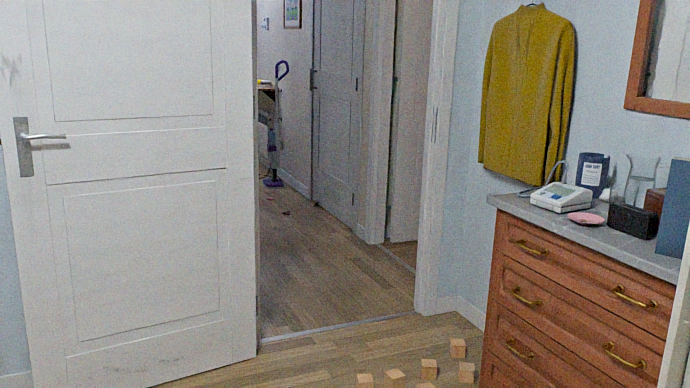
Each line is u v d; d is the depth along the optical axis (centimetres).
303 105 492.5
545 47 218.6
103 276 208.2
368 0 365.9
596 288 160.0
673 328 116.1
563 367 174.2
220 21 208.9
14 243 208.8
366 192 391.8
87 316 208.6
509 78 239.0
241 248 234.7
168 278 221.5
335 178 439.0
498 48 242.6
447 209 283.8
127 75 196.2
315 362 250.2
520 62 230.6
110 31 190.1
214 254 229.2
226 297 237.3
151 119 204.3
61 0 180.7
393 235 394.3
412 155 384.5
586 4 208.8
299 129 507.0
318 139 465.2
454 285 298.0
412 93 371.9
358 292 319.6
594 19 206.1
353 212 411.5
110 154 199.2
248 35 214.9
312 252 376.1
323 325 282.2
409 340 270.7
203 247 226.0
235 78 216.2
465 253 291.0
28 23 177.9
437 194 277.6
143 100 200.9
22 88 180.6
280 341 266.3
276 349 259.5
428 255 286.1
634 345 150.2
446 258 291.4
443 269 292.4
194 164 215.9
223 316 238.7
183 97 207.9
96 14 186.8
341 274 343.0
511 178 254.2
